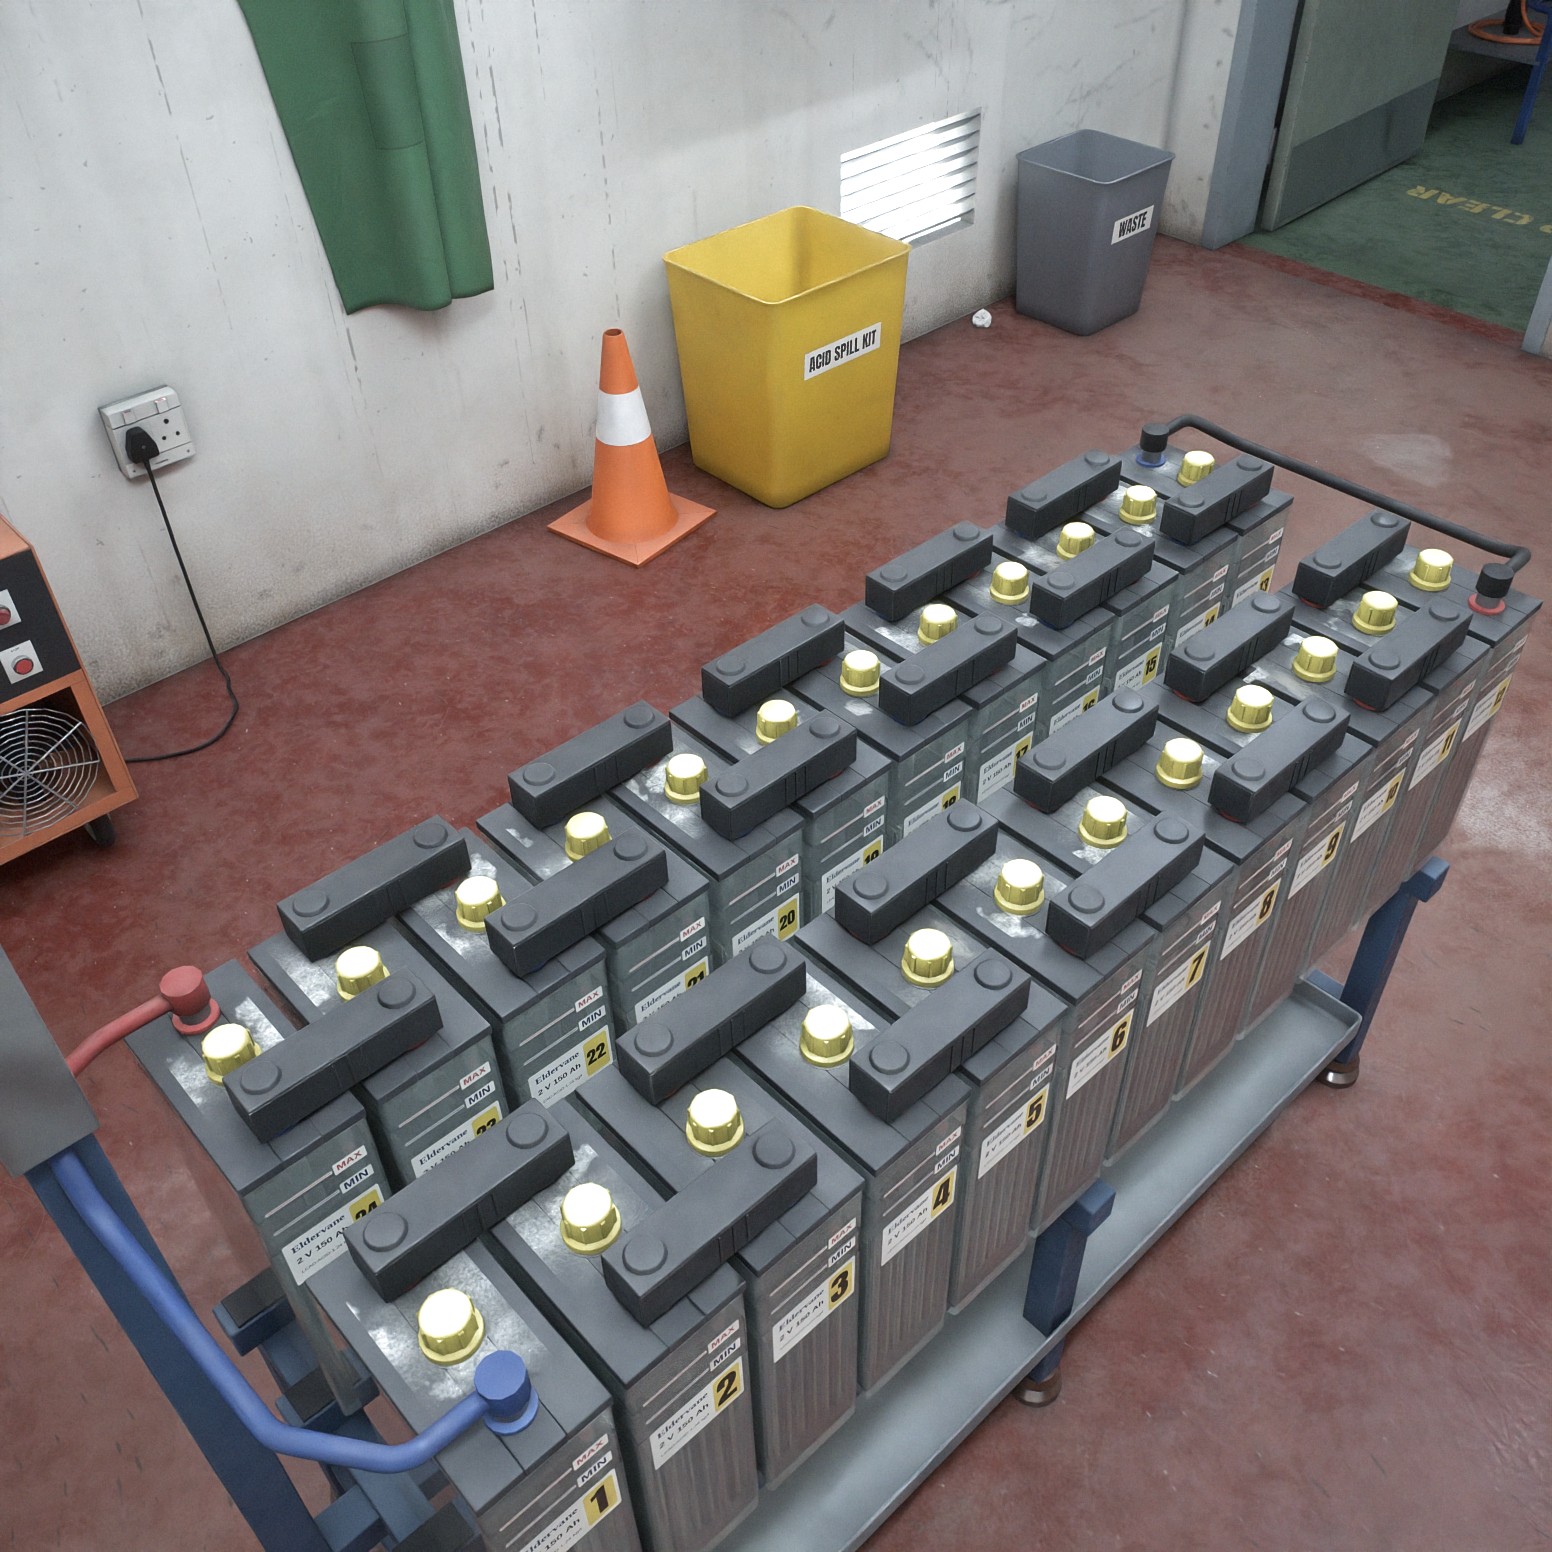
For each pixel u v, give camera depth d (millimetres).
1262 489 1674
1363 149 4609
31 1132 783
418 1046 1122
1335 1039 1954
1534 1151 1997
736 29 3063
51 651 2181
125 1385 1789
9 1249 1932
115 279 2443
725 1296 963
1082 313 3885
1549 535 3151
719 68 3081
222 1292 1879
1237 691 1384
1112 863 1192
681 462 3465
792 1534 1495
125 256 2436
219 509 2775
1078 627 1518
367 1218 959
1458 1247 1892
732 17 3041
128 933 2356
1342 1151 2003
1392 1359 1781
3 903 2413
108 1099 2111
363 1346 942
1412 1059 2117
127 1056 2169
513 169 2859
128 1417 1759
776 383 3071
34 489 2517
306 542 2942
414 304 2724
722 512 3291
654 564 3137
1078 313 3893
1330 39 4151
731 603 3021
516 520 3284
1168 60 4126
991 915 1215
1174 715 1407
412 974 1117
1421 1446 1702
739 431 3239
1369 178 4738
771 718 1366
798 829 1309
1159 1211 1765
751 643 1429
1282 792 1302
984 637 1429
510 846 1289
